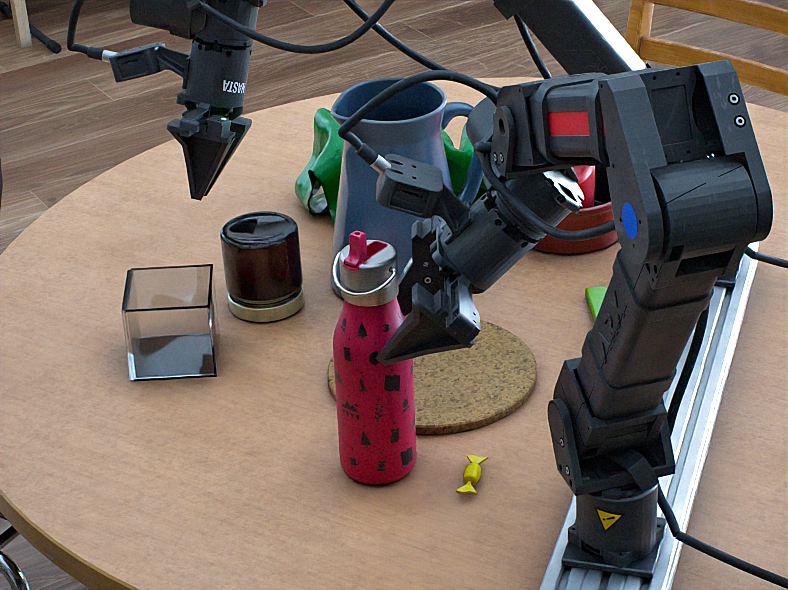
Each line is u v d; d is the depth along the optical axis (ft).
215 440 5.452
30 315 6.101
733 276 5.907
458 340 4.833
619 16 14.401
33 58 14.127
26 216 11.935
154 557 4.994
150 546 5.036
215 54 5.847
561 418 4.599
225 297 6.154
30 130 13.036
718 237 3.889
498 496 5.169
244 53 5.883
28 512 5.186
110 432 5.507
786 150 6.920
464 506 5.136
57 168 12.510
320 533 5.057
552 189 4.773
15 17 14.190
